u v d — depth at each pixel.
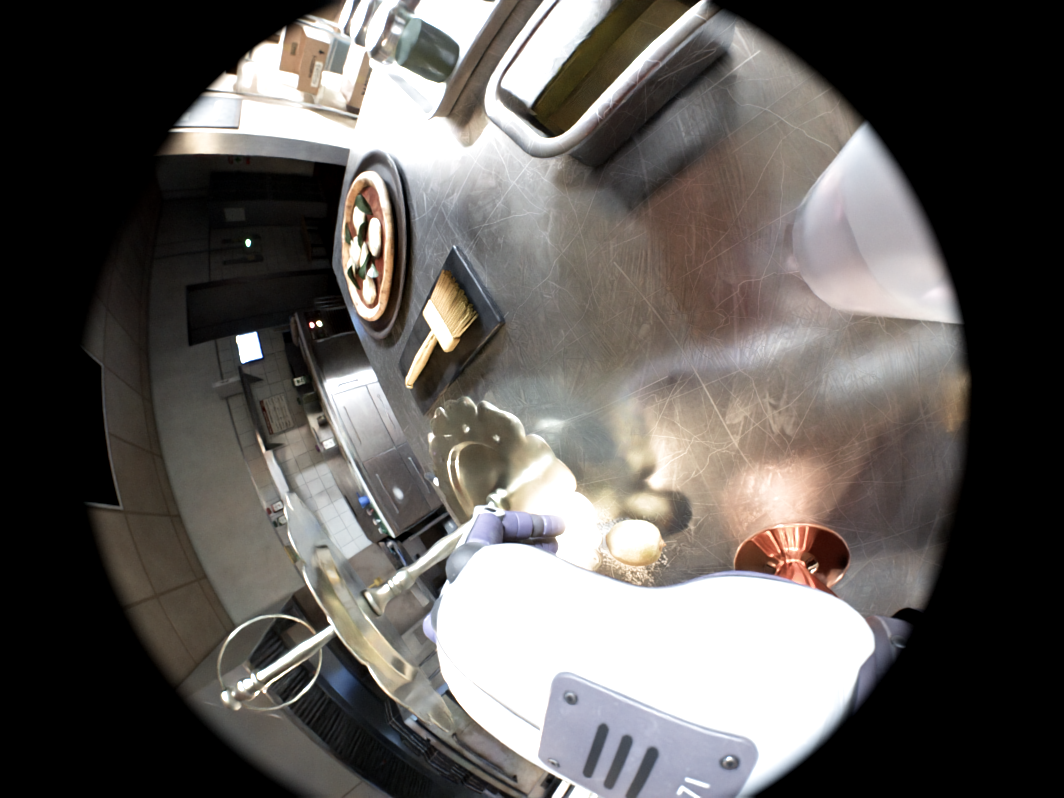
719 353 0.140
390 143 0.261
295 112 0.733
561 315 0.208
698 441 0.168
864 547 0.092
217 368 1.696
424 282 0.317
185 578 0.867
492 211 0.209
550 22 0.064
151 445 1.030
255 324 2.904
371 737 1.130
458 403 0.268
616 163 0.131
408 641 1.762
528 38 0.073
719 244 0.116
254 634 0.836
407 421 0.527
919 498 0.062
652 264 0.147
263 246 2.316
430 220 0.267
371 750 1.029
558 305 0.206
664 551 0.218
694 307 0.141
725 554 0.175
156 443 1.104
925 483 0.059
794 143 0.063
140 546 0.601
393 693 0.082
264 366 2.057
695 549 0.194
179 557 0.910
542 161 0.160
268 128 0.597
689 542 0.197
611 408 0.209
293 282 2.829
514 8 0.093
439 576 2.473
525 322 0.235
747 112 0.069
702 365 0.150
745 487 0.152
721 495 0.166
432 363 0.353
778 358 0.116
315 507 1.988
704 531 0.184
